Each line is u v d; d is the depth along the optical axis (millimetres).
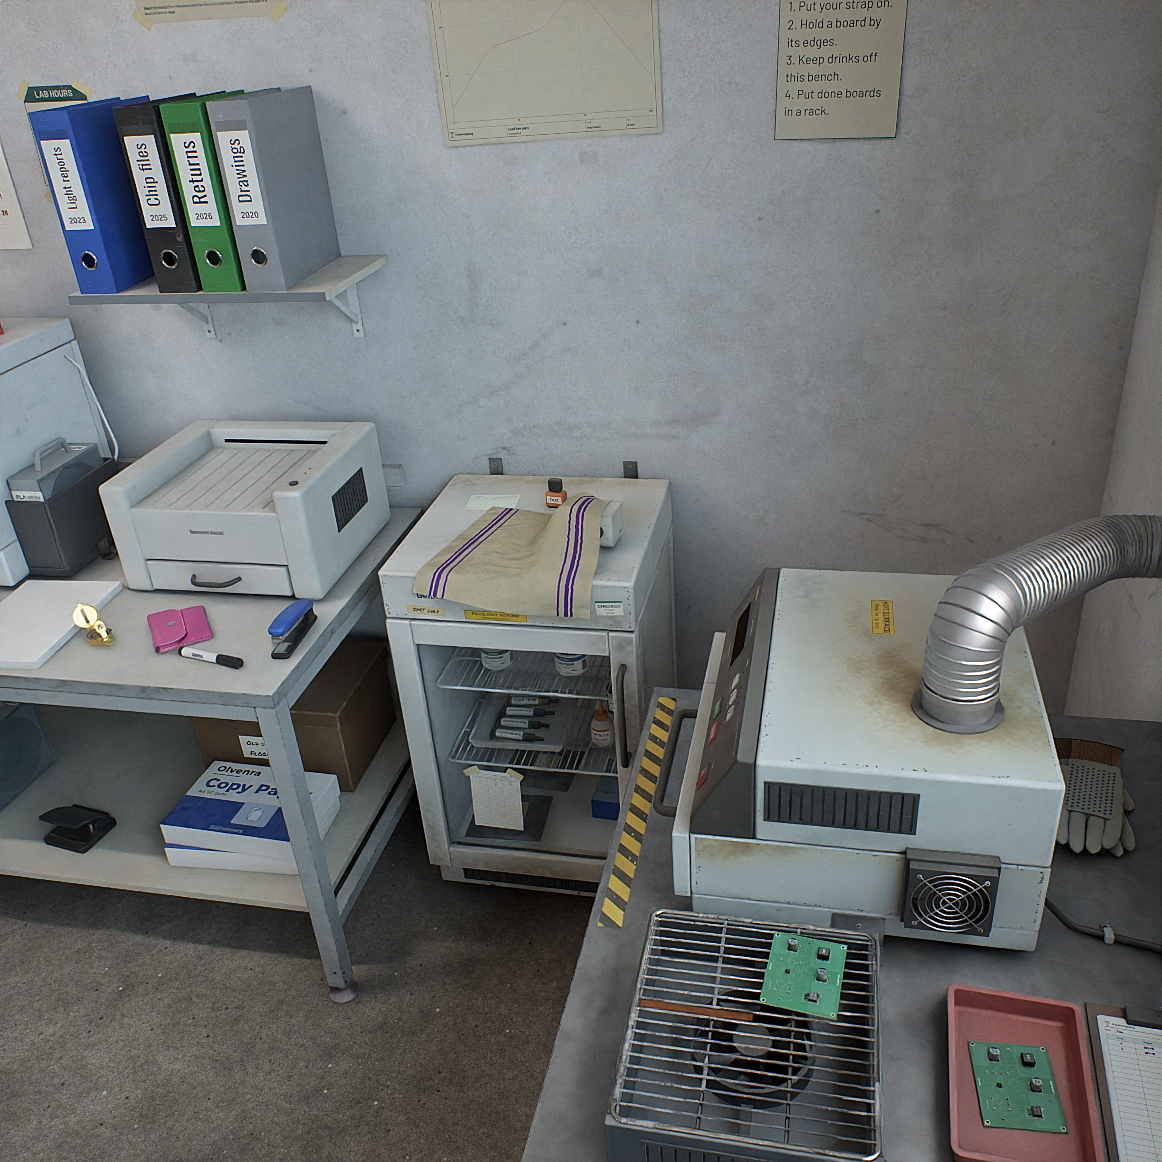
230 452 2280
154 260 1961
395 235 2144
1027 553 1247
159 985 2225
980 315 1980
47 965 2293
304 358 2321
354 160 2089
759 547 2308
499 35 1922
